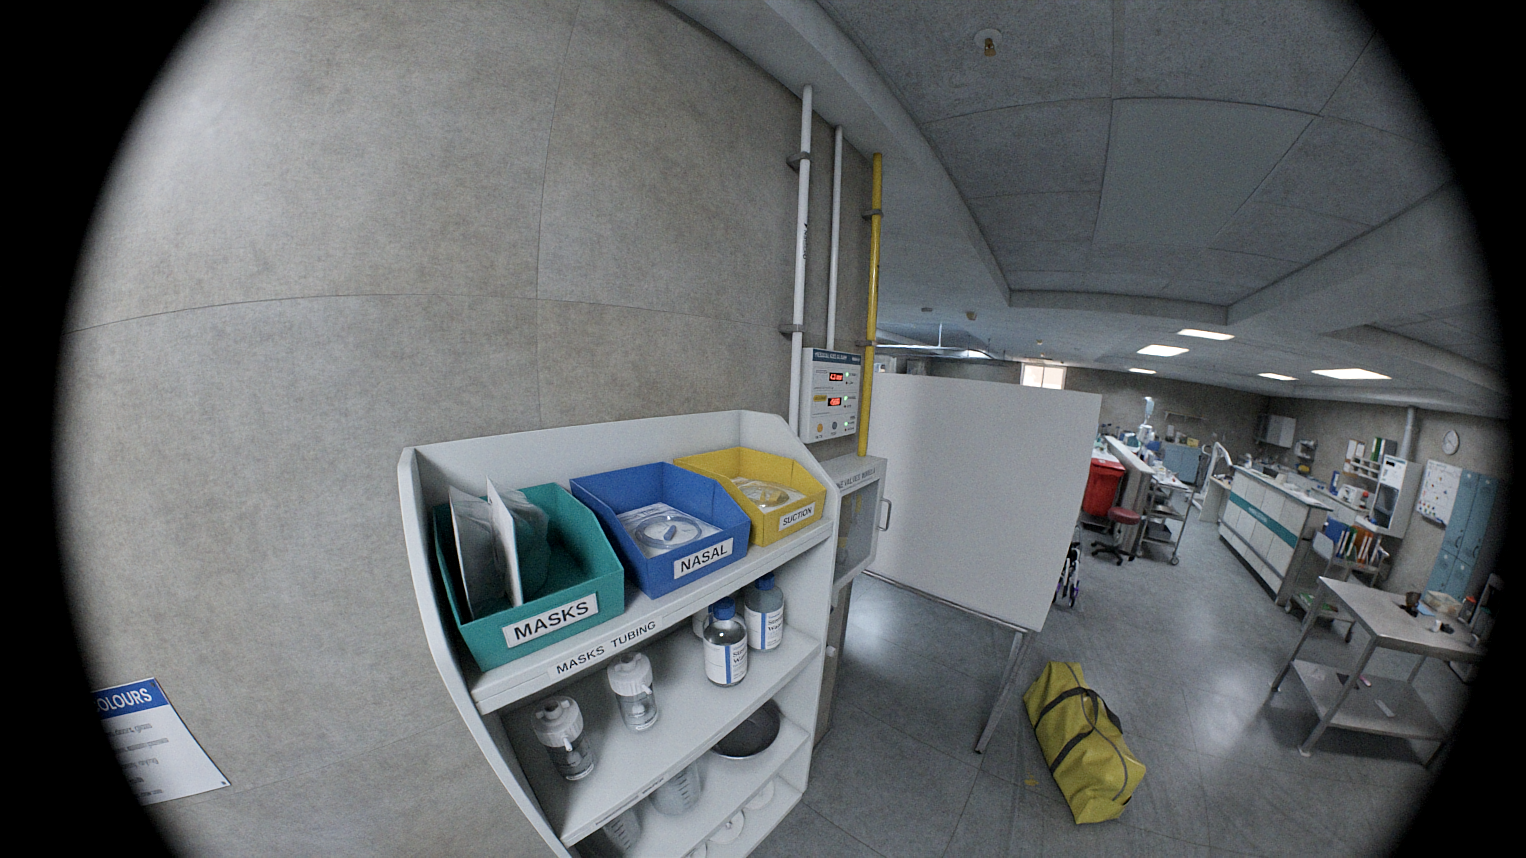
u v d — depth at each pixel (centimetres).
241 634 15.7
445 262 31.8
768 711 78.3
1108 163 83.1
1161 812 81.4
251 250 14.1
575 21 31.5
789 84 64.4
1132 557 305.6
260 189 12.7
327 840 17.2
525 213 37.4
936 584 142.9
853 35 58.5
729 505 50.4
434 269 31.1
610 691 53.2
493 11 23.2
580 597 30.7
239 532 16.9
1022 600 120.0
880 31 56.4
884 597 272.2
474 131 29.0
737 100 57.1
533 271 40.4
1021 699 166.3
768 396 81.4
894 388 143.6
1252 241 84.8
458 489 37.7
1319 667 88.8
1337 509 219.6
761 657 65.1
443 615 24.3
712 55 49.9
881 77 72.2
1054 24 41.6
